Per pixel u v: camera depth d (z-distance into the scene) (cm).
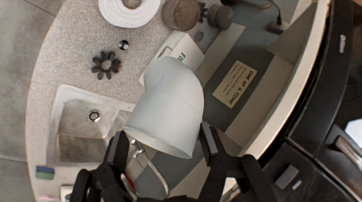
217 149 9.6
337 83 9.5
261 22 53.7
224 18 49.6
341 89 9.0
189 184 52.5
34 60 60.6
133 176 68.8
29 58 56.0
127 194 7.4
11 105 52.0
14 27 33.1
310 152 10.0
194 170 53.4
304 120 11.5
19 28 37.5
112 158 8.6
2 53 31.7
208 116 57.1
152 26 39.1
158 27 40.8
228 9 47.8
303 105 12.8
